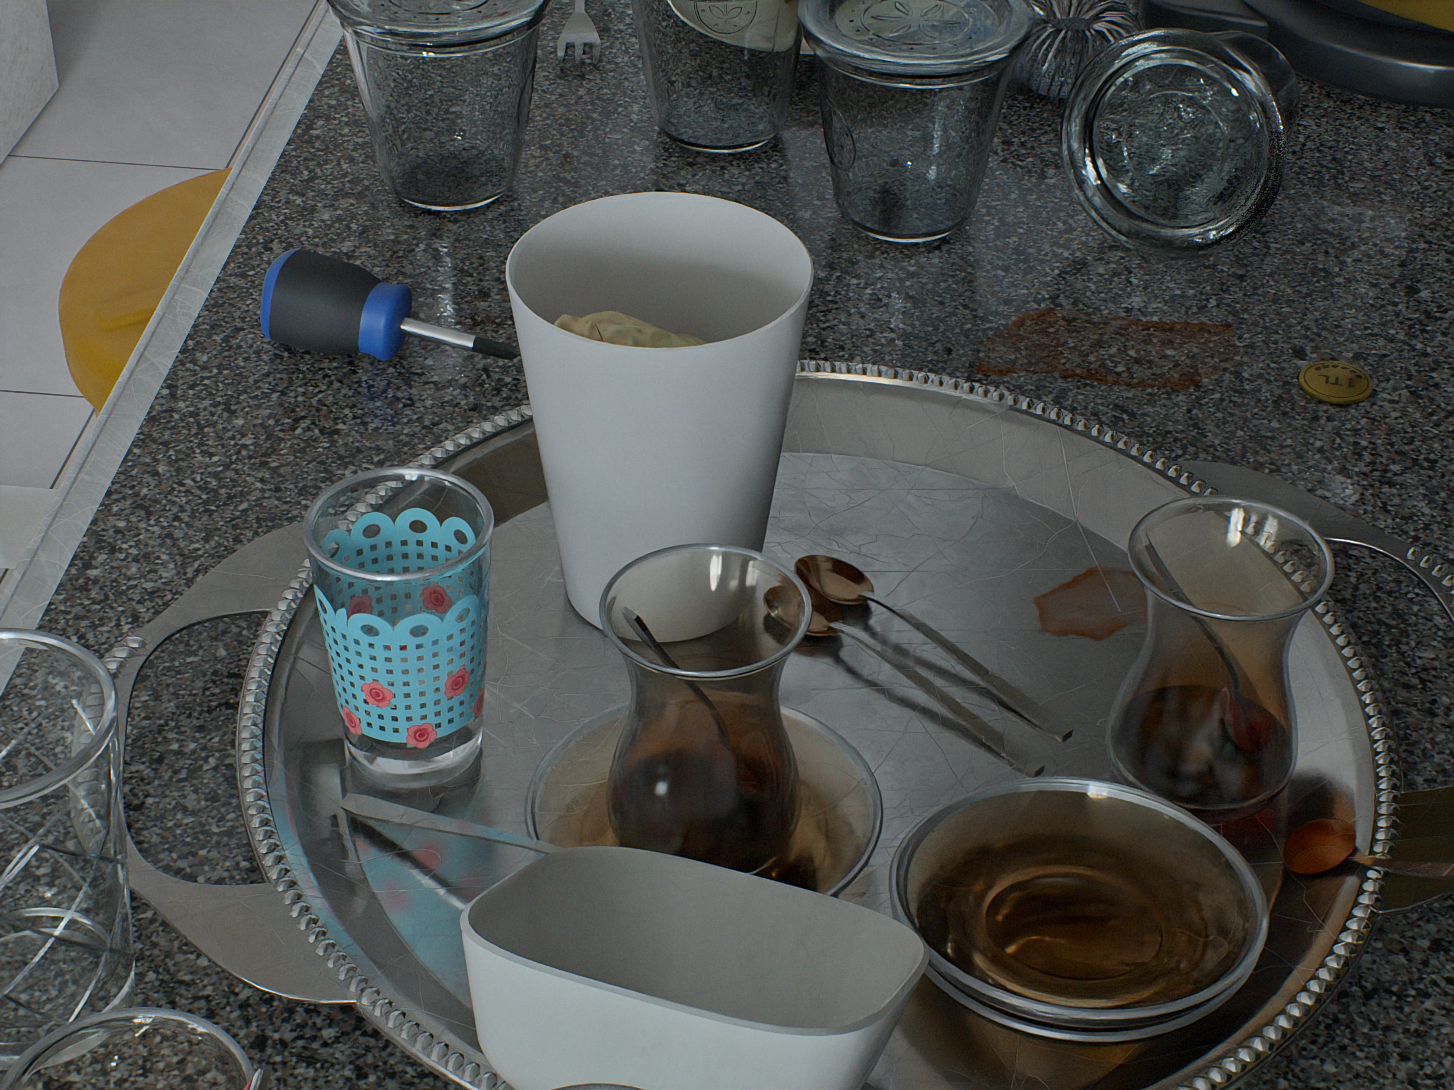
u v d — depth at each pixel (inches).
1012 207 41.61
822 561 33.84
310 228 40.85
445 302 39.19
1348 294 39.65
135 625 33.07
